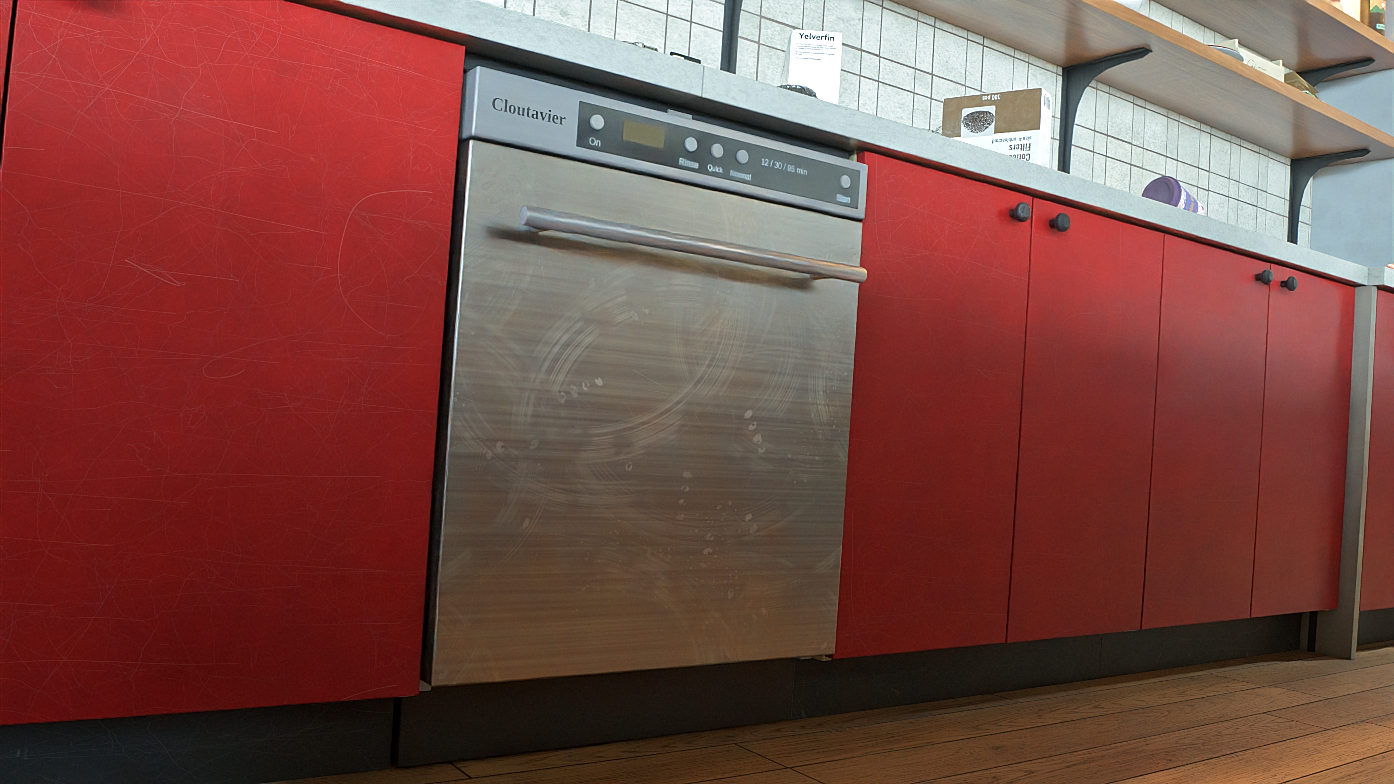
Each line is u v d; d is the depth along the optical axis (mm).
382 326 1176
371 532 1174
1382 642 2642
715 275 1404
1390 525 2477
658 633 1368
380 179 1170
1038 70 2747
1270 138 3262
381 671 1183
